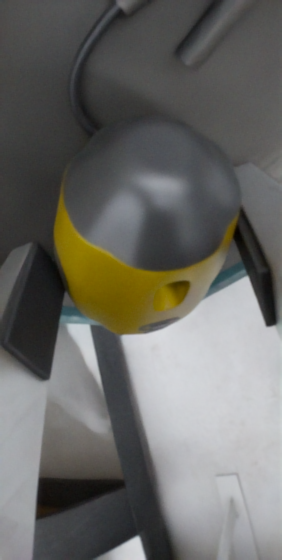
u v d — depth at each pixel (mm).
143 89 89
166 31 72
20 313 65
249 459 261
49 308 76
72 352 476
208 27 66
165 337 351
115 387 350
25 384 62
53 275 83
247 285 288
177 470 316
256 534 240
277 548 223
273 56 83
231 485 266
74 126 96
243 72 88
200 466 297
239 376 282
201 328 319
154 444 343
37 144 98
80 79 81
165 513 317
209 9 67
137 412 368
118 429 325
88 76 80
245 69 87
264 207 52
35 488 53
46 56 71
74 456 449
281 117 110
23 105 83
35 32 64
